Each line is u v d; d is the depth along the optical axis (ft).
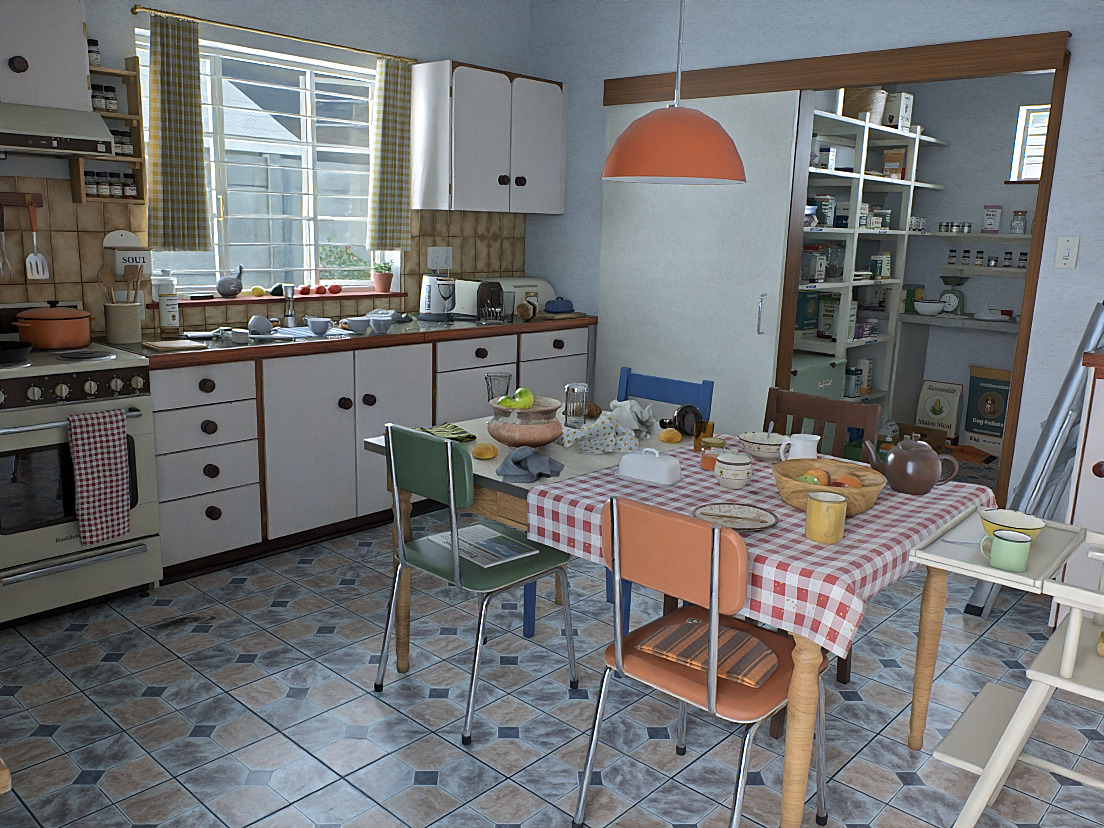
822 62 12.739
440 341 13.845
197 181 12.275
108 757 7.694
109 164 11.620
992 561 5.853
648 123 7.333
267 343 11.659
